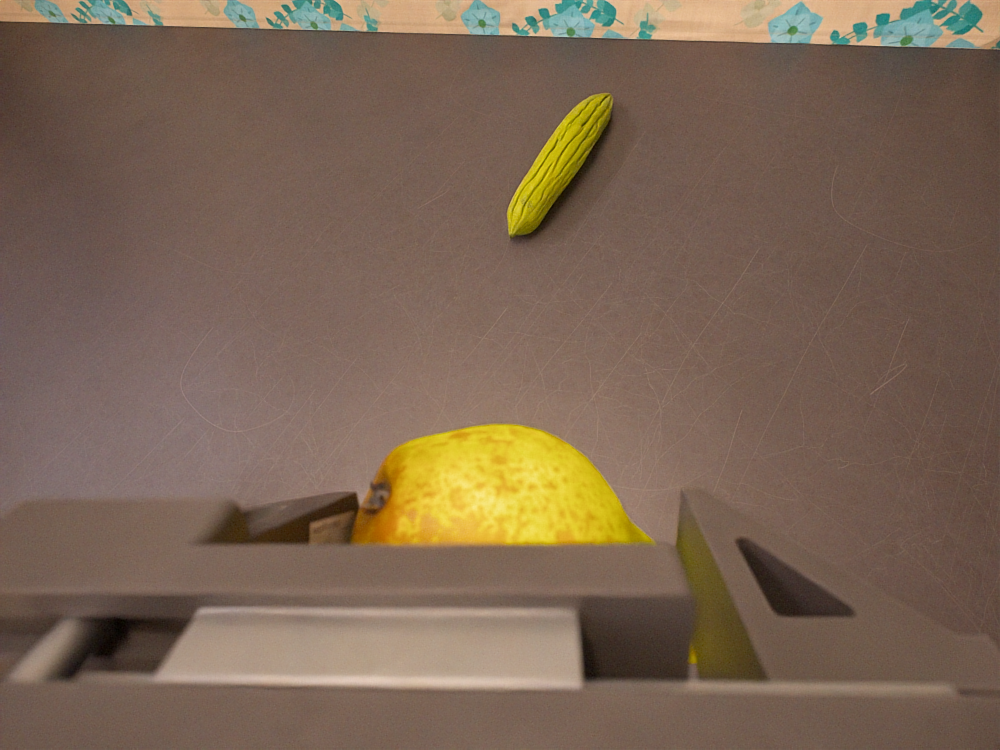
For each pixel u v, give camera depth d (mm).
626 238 443
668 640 54
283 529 82
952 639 73
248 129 583
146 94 643
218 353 444
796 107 487
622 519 107
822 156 455
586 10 554
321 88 600
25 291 510
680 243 433
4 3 757
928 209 416
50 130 634
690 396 371
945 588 298
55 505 71
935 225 408
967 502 316
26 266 527
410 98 570
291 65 630
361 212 499
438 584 54
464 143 525
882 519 318
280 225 506
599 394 381
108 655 61
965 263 390
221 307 467
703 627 97
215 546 62
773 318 390
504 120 533
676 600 52
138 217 539
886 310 381
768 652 72
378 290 452
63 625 58
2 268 530
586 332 406
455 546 59
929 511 317
